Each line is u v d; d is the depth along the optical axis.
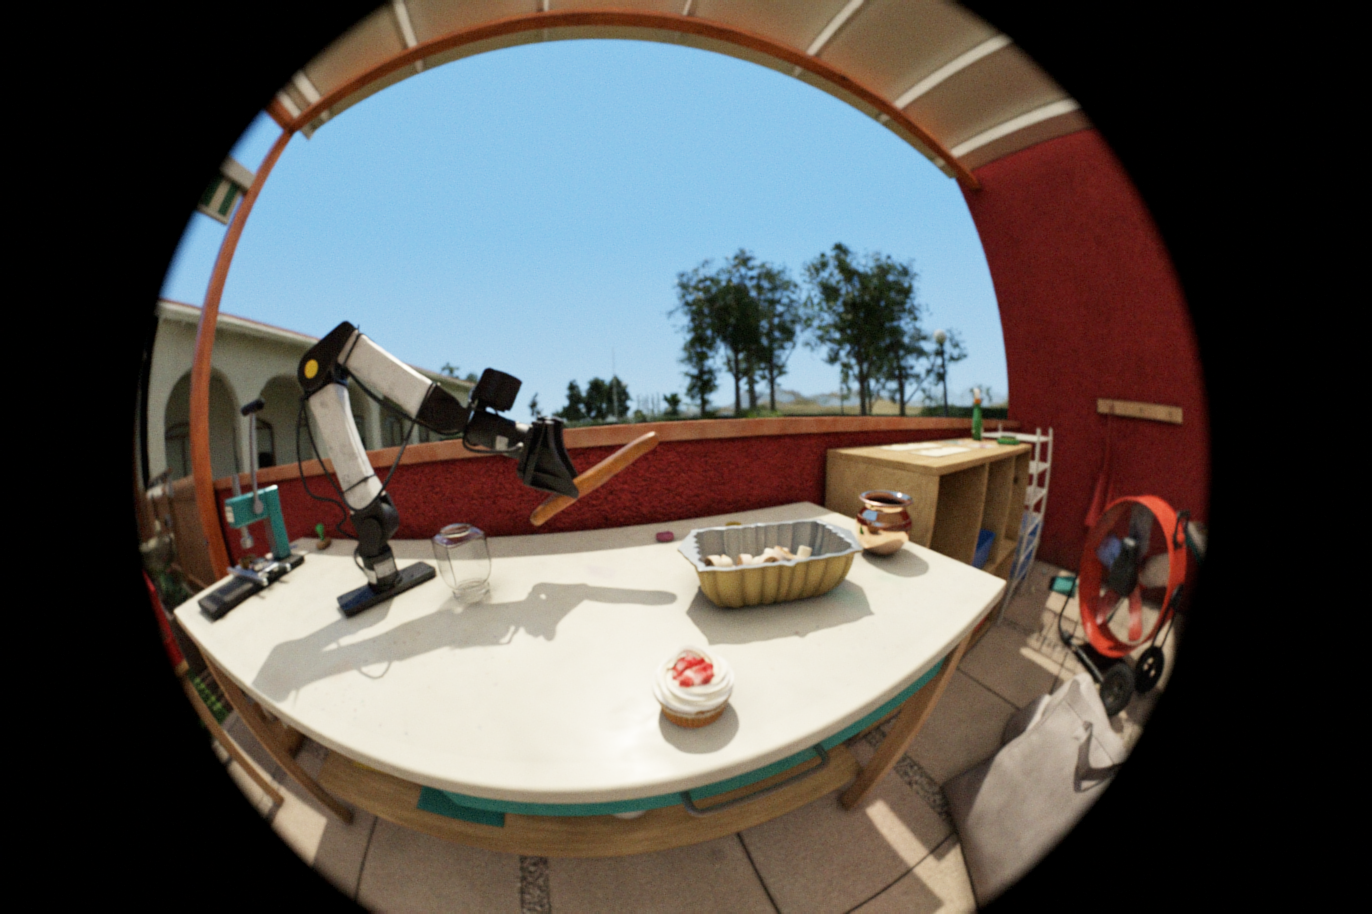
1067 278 0.572
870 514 0.438
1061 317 0.744
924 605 0.286
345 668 0.162
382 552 0.336
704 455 0.751
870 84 0.605
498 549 0.566
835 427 0.822
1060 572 0.847
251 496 0.212
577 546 0.592
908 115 0.680
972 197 1.048
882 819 0.299
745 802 0.178
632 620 0.351
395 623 0.275
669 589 0.424
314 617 0.211
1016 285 1.041
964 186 1.058
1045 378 1.015
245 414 0.196
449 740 0.141
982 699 0.513
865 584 0.370
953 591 0.291
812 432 0.818
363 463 0.317
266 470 0.399
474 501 0.635
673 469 0.737
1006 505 0.645
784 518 0.693
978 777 0.203
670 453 0.731
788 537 0.460
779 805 0.376
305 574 0.304
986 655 0.695
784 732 0.173
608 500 0.710
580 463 0.685
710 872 0.276
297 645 0.144
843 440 0.849
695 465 0.749
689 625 0.337
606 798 0.133
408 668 0.207
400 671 0.198
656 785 0.140
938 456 0.575
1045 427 1.074
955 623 0.232
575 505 0.694
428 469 0.597
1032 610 0.753
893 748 0.335
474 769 0.123
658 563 0.511
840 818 0.358
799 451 0.814
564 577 0.462
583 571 0.485
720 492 0.773
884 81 0.529
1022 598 0.877
